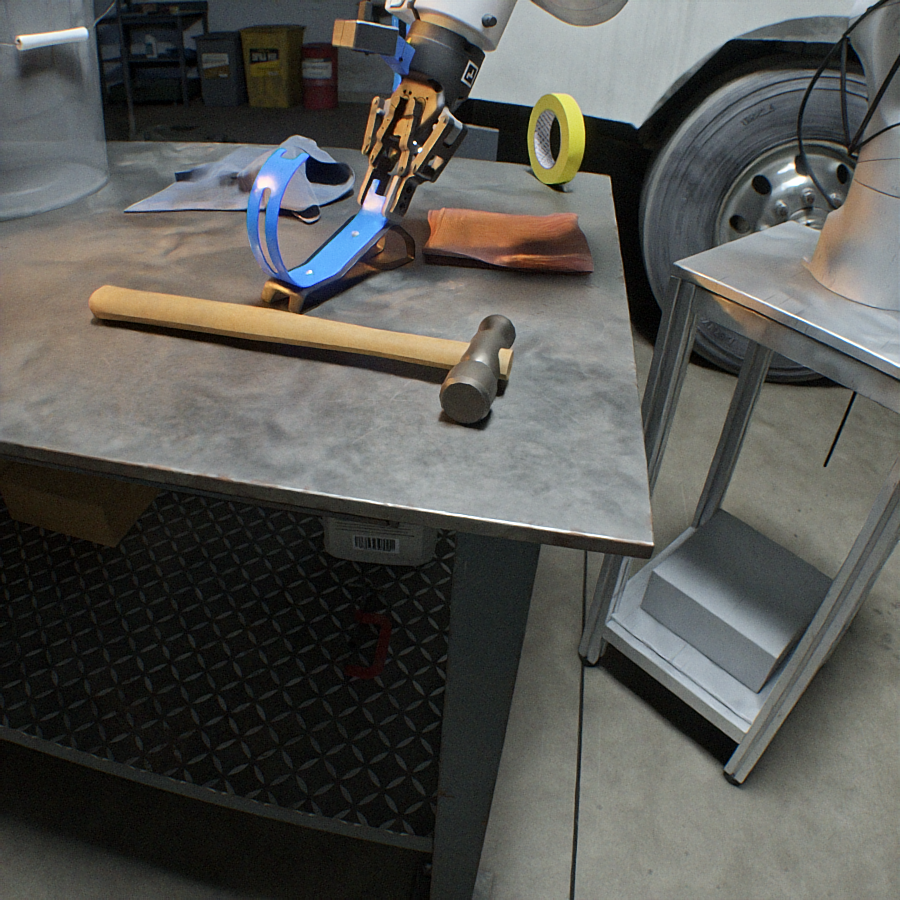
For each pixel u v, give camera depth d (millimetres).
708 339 2234
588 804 1116
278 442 427
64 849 972
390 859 1024
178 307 518
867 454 2007
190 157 985
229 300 584
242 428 436
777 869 1021
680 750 1203
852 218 810
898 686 1319
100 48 5561
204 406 454
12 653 918
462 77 574
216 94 5791
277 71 5583
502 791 1130
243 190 819
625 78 1764
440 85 575
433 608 1057
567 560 1581
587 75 1777
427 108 581
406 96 605
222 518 1182
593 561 1583
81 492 1074
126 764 808
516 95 1840
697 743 1215
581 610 1464
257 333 506
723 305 845
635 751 1200
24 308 562
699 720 1255
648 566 1382
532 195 886
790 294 827
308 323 501
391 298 602
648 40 1694
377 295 605
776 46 2326
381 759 851
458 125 565
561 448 440
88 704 869
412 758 855
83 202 805
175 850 998
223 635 986
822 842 1055
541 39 1740
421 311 584
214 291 598
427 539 1097
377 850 1034
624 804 1117
